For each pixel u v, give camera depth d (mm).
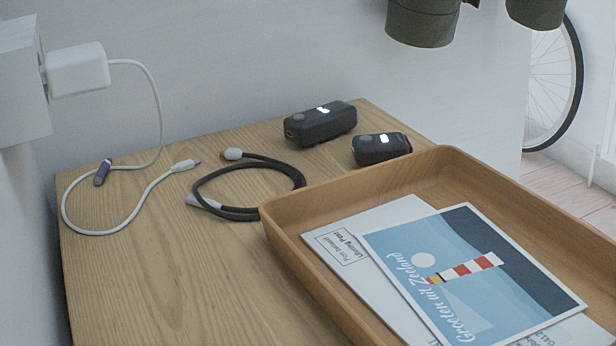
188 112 643
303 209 459
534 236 425
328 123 593
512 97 848
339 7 666
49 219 571
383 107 754
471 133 841
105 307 392
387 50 719
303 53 672
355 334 331
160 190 538
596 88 2049
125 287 412
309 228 460
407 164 494
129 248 456
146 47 591
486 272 388
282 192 521
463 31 757
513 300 360
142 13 573
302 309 382
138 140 630
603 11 1908
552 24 668
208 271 425
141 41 586
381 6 689
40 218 500
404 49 730
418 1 613
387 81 739
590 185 2132
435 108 792
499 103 841
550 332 333
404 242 427
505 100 844
